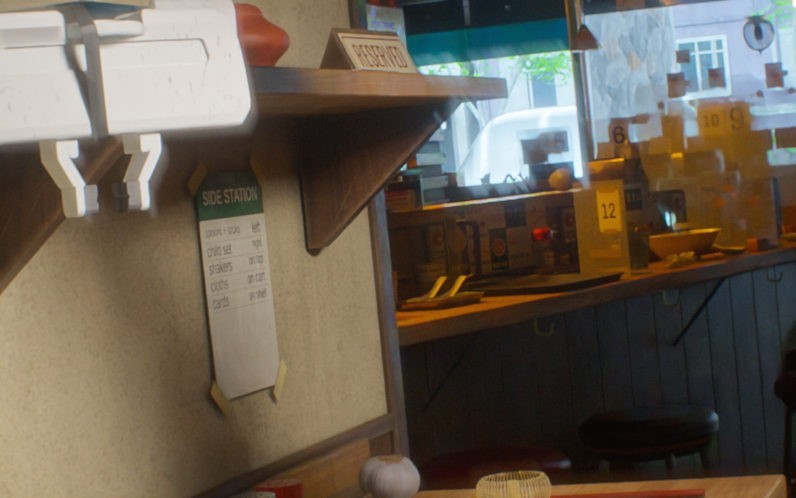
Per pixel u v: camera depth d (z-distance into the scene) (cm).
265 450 192.3
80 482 157.4
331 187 204.2
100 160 136.7
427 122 200.4
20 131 113.3
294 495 174.1
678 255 489.7
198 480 177.8
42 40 114.2
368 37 198.1
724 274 482.0
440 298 417.2
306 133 204.7
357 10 223.7
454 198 896.0
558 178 508.8
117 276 166.4
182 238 178.8
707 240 488.4
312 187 204.8
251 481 186.9
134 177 119.6
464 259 463.7
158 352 172.4
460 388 450.2
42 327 153.8
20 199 139.0
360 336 219.0
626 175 527.1
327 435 207.6
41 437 152.2
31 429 150.9
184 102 120.2
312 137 204.5
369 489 184.9
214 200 184.7
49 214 138.3
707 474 437.8
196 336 179.9
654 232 535.7
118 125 117.3
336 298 213.2
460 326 392.0
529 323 474.3
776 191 598.4
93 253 162.7
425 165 786.2
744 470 559.5
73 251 159.5
